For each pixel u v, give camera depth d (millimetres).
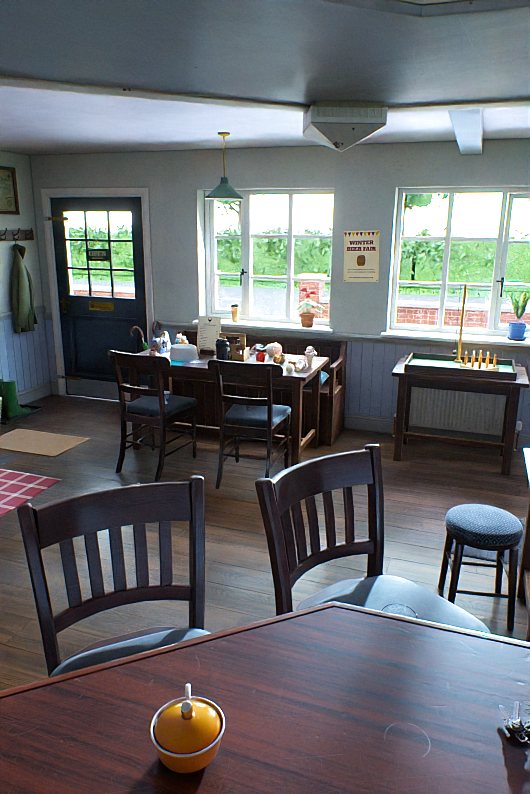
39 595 1392
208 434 5266
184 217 5473
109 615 2829
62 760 809
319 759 814
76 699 912
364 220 4960
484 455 4842
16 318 5789
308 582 3102
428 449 4960
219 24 451
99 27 461
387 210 4881
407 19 437
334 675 965
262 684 945
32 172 5876
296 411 4338
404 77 607
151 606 2897
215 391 5253
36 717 879
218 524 3692
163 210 5524
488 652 1021
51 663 1427
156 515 1553
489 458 4781
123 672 968
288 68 576
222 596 2980
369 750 829
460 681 955
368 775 791
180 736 779
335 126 737
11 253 5738
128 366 4215
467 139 3807
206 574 3165
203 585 1555
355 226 4995
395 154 4756
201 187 5349
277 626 1081
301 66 568
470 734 856
